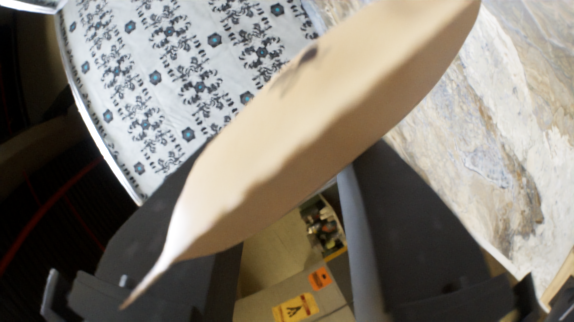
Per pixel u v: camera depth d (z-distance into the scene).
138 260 0.051
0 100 1.019
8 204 1.078
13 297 0.546
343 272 2.480
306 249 5.208
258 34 0.593
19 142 0.989
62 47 0.413
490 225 0.310
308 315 2.184
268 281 5.318
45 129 1.474
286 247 5.079
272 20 0.586
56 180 2.393
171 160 0.654
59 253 1.863
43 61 1.583
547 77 0.098
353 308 2.026
